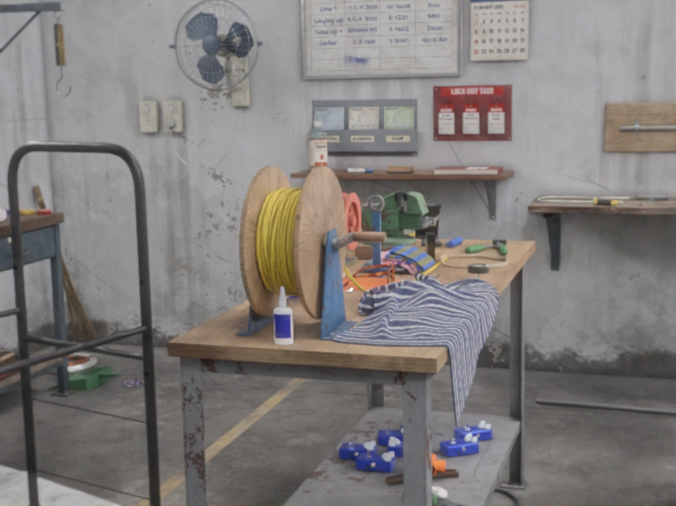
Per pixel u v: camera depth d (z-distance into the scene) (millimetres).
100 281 5839
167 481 3824
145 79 5568
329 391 4895
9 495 3727
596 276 5020
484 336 2588
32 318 5702
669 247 4899
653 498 3586
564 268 5059
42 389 5027
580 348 5096
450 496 3016
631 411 4518
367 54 5174
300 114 5339
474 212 5149
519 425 3642
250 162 5462
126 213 5725
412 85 5144
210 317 5670
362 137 5220
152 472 2792
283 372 2270
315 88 5294
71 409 4705
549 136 4985
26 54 5583
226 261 5590
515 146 5040
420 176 4925
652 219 4902
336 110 5272
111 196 5737
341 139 5255
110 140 5686
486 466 3244
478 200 5134
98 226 5790
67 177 5800
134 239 5735
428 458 2215
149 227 5696
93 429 4423
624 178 4912
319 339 2301
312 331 2377
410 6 5075
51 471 3951
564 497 3607
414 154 5192
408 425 2198
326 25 5214
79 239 5838
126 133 5650
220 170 5519
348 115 5262
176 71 5507
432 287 2634
